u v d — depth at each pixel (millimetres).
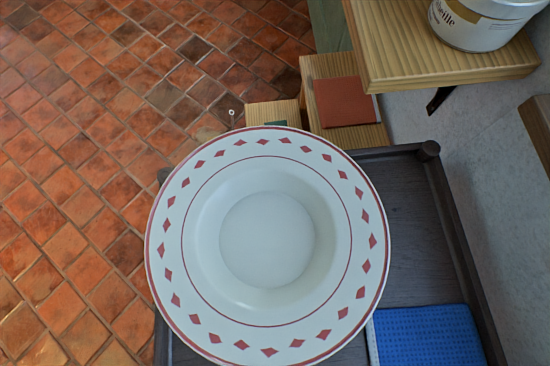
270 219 305
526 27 347
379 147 484
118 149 1415
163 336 403
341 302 252
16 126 1476
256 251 295
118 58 1605
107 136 1442
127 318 1158
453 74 333
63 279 1219
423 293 427
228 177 297
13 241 1279
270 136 306
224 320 251
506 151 395
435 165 471
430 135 571
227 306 256
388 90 349
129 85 1542
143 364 1108
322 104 750
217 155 302
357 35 355
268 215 307
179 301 256
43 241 1274
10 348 1135
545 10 323
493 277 444
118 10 1735
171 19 1694
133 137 1435
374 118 736
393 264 442
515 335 413
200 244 280
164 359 398
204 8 1712
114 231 1278
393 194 479
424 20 355
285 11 1684
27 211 1322
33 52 1646
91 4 1752
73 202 1330
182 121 1457
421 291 428
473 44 323
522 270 390
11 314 1182
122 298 1186
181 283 262
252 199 313
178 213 283
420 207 471
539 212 356
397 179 488
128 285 1204
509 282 414
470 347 393
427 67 332
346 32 1032
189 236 277
